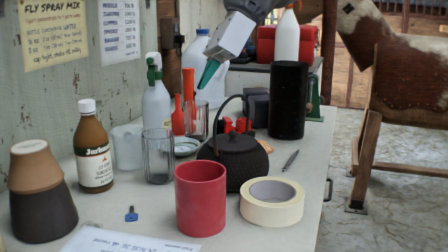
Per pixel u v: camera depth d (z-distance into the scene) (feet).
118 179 2.383
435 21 12.473
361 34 7.021
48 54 2.409
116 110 3.313
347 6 6.986
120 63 3.284
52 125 2.538
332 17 5.802
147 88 2.797
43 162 1.764
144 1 3.530
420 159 9.868
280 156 2.766
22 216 1.669
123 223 1.889
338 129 12.405
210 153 2.196
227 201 2.127
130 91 3.504
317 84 3.560
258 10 2.314
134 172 2.489
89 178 2.136
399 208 7.395
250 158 2.159
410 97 6.722
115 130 3.335
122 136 3.181
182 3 4.352
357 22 6.996
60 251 1.622
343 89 14.788
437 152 10.348
